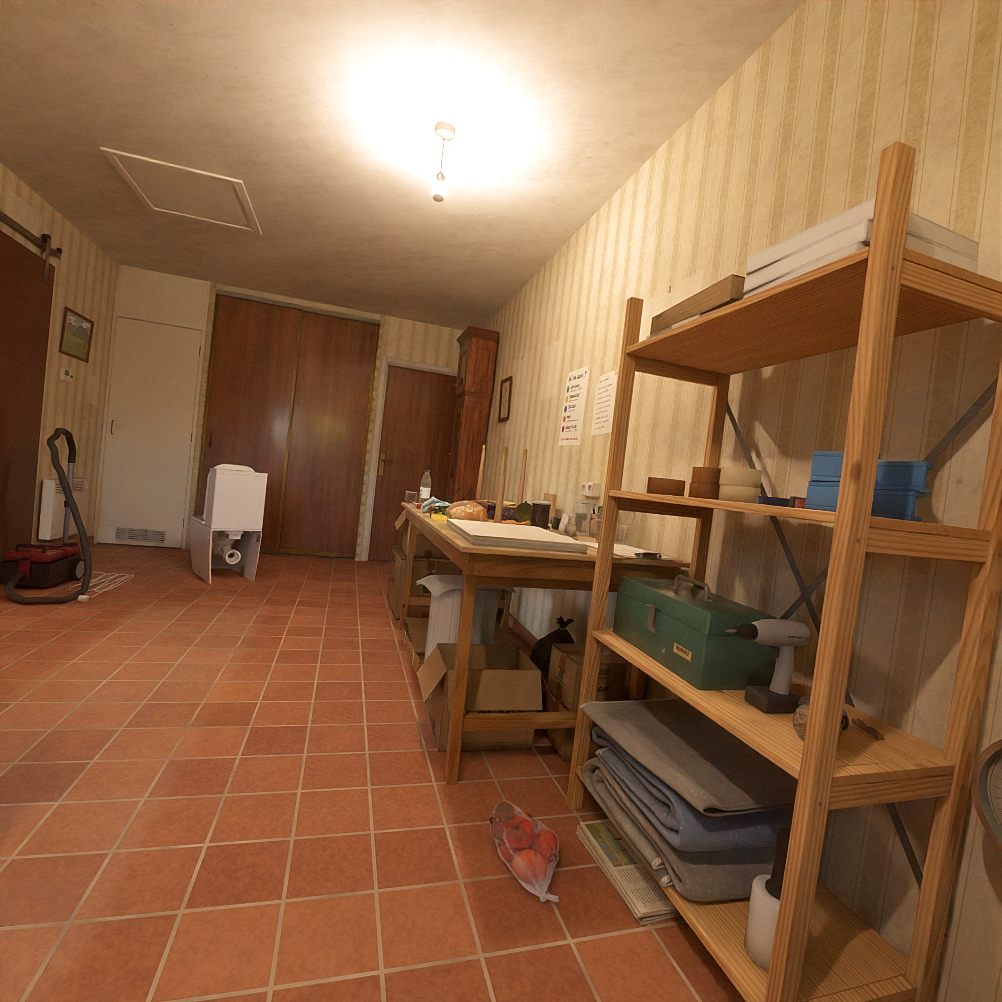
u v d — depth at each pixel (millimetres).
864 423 775
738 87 1759
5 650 2179
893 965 948
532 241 3239
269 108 2250
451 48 1826
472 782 1637
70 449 3385
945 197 1076
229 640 2621
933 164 1106
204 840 1256
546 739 1973
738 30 1623
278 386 4941
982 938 888
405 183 2739
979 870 904
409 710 2085
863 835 1110
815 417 1341
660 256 2141
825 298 963
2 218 2951
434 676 1843
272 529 5008
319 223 3313
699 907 1046
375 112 2207
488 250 3438
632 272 2357
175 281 4622
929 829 989
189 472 4756
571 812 1540
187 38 1899
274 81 2081
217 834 1282
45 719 1696
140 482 4647
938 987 941
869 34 1283
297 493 5089
